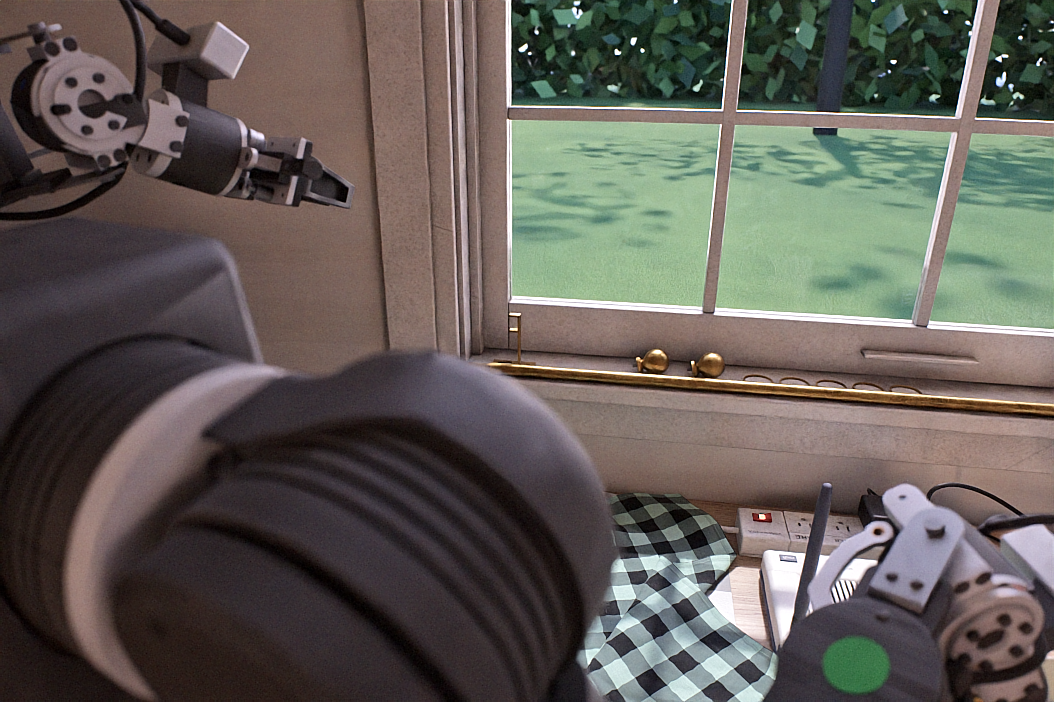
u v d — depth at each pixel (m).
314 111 0.840
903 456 0.862
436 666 0.133
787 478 0.918
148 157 0.438
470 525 0.150
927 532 0.317
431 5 0.759
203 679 0.142
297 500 0.143
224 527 0.146
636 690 0.640
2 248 0.228
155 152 0.431
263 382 0.198
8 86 0.898
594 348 0.955
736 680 0.650
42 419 0.184
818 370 0.910
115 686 0.208
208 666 0.136
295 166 0.440
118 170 0.423
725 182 0.845
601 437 0.944
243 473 0.160
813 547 0.613
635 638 0.682
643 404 0.870
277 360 0.988
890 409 0.818
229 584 0.128
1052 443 0.822
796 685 0.288
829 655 0.291
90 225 0.260
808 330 0.892
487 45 0.827
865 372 0.900
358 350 0.958
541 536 0.161
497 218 0.908
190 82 0.441
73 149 0.388
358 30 0.794
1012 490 0.869
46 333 0.190
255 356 0.254
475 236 0.900
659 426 0.906
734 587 0.771
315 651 0.122
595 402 0.881
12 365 0.183
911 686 0.266
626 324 0.933
